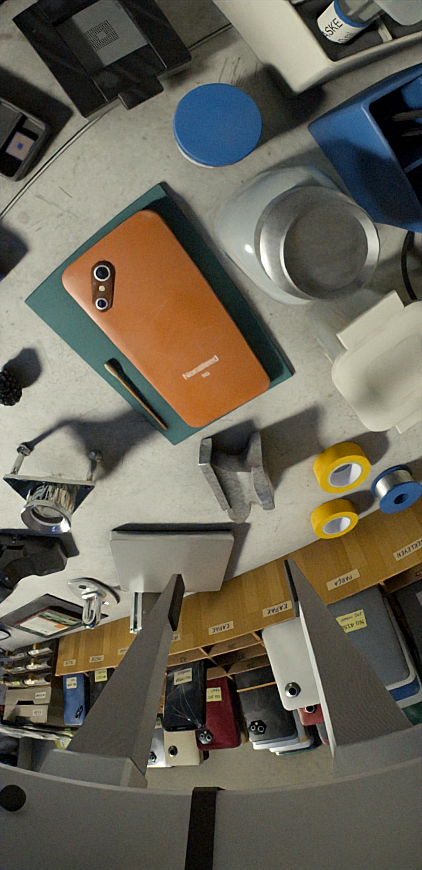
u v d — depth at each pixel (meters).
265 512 0.371
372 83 0.121
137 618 0.447
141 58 0.101
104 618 0.550
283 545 0.423
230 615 0.432
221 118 0.118
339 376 0.160
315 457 0.321
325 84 0.124
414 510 0.361
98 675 0.509
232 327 0.216
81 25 0.086
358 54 0.078
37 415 0.259
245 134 0.123
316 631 0.107
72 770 0.062
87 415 0.265
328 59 0.081
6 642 0.662
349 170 0.146
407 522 0.358
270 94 0.130
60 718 0.509
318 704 0.352
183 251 0.180
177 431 0.281
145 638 0.119
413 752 0.053
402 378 0.165
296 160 0.157
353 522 0.372
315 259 0.116
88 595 0.460
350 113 0.100
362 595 0.349
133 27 0.092
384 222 0.161
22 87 0.111
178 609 0.144
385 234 0.188
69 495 0.264
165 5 0.090
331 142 0.135
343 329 0.146
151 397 0.256
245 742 0.389
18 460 0.265
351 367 0.157
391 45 0.073
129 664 0.105
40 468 0.298
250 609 0.420
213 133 0.122
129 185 0.161
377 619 0.321
